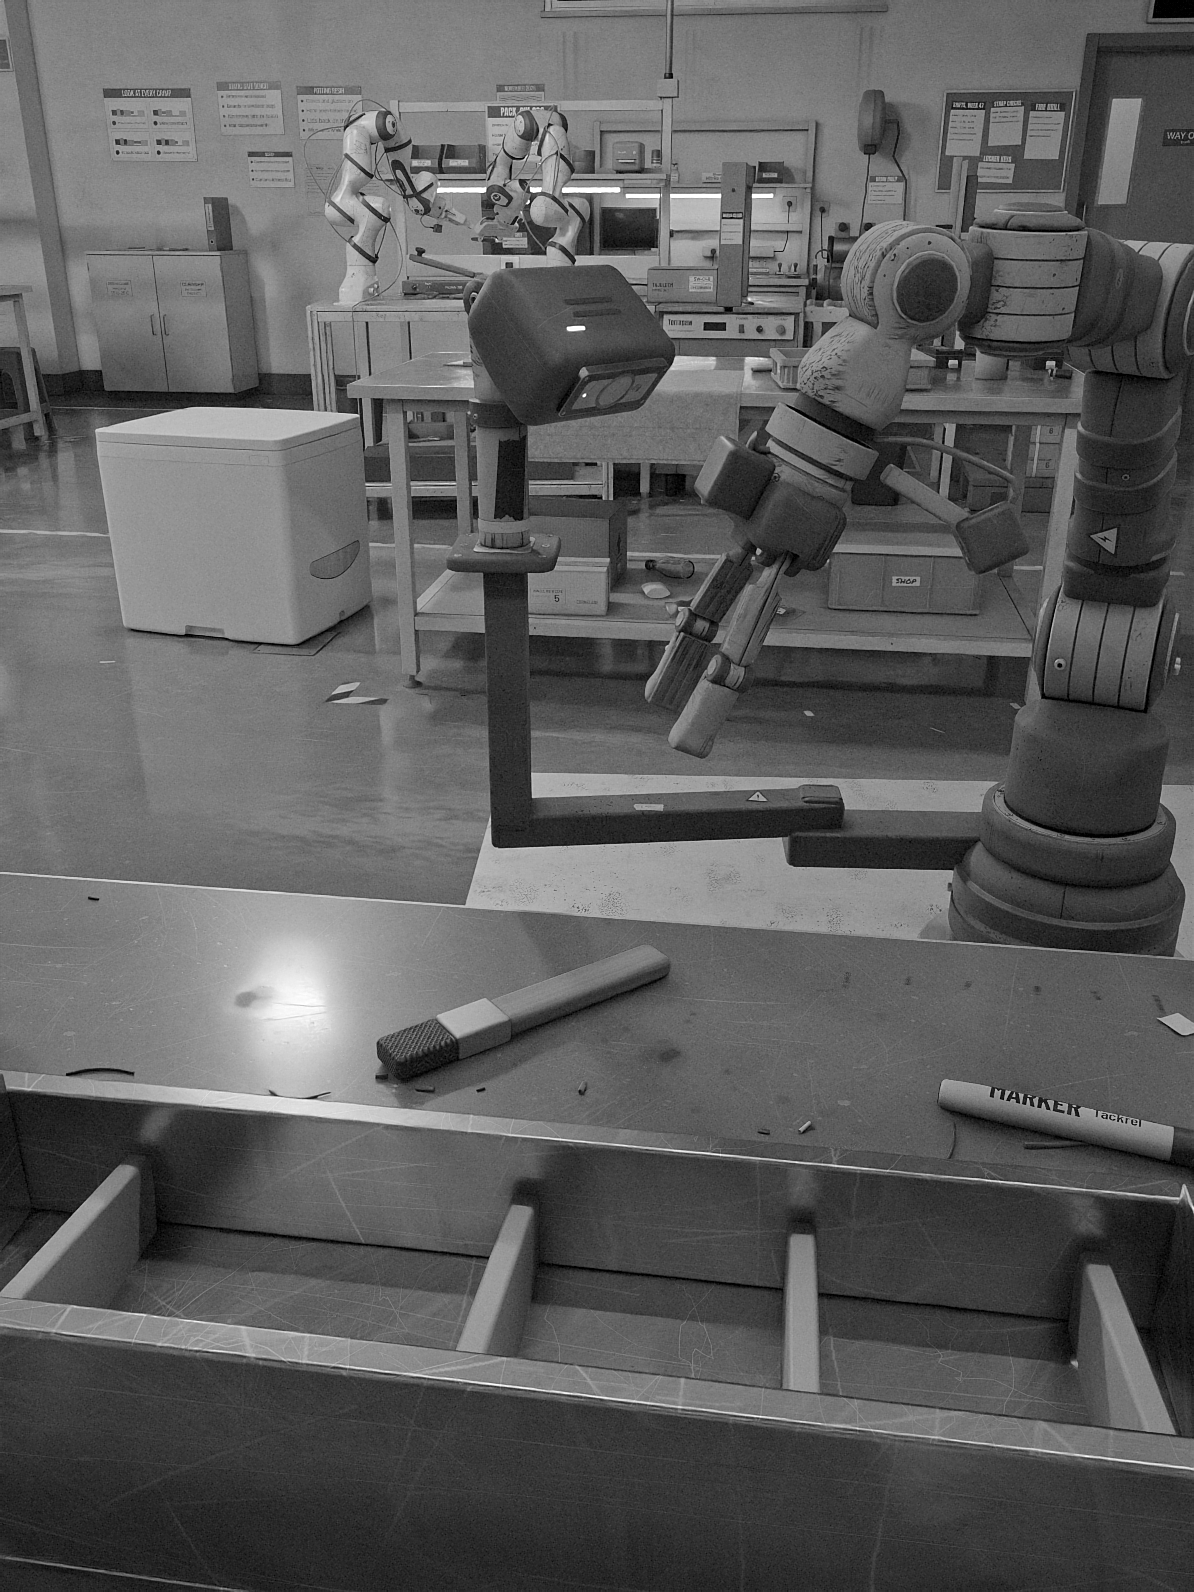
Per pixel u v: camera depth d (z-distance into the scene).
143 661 3.718
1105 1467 0.313
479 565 0.716
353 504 4.027
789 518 0.524
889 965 0.700
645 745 3.141
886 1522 0.330
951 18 7.640
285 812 2.789
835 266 7.957
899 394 0.518
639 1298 0.480
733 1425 0.325
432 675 3.611
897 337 0.507
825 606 3.528
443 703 3.406
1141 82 7.793
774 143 8.026
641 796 0.820
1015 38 7.634
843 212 8.120
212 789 2.899
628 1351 0.458
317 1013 0.657
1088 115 7.723
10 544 5.010
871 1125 0.578
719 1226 0.476
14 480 6.190
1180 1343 0.432
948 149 7.893
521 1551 0.354
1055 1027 0.647
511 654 0.756
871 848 0.819
